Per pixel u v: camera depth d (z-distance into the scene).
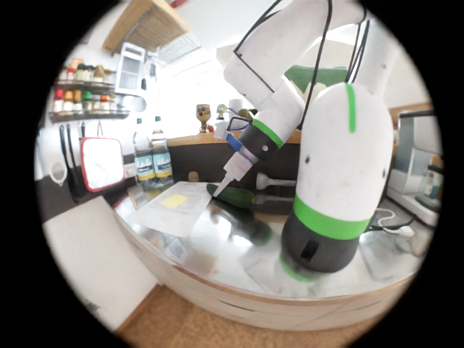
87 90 0.174
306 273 0.111
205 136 0.450
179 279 0.234
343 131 0.079
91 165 0.216
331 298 0.066
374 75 0.101
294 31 0.090
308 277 0.104
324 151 0.101
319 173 0.110
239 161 0.251
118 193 0.335
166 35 0.251
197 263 0.138
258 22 0.098
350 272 0.086
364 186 0.074
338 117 0.080
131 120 0.444
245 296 0.104
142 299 0.359
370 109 0.056
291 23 0.082
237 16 0.258
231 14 0.245
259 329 0.321
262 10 0.217
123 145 0.424
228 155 0.459
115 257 0.317
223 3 0.182
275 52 0.126
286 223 0.192
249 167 0.249
